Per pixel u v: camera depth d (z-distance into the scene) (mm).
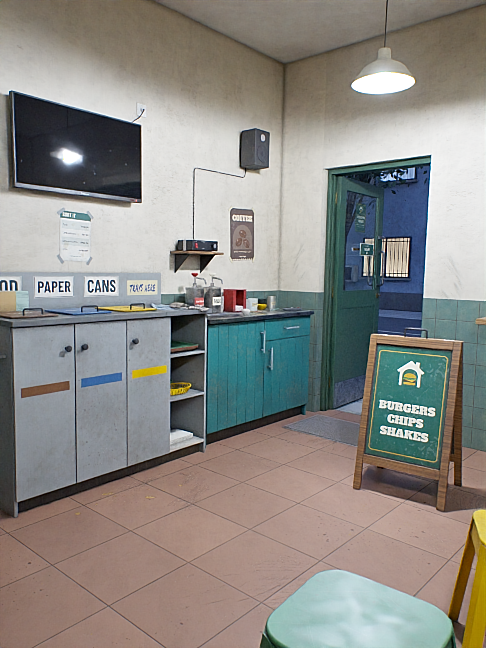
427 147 3922
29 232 3117
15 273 3061
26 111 2952
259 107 4505
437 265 3929
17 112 2916
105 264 3514
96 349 2931
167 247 3890
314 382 4712
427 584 2187
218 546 2443
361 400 5194
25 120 2952
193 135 3988
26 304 3024
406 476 3311
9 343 2602
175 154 3875
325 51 4415
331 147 4446
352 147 4319
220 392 3789
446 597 2105
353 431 4186
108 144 3348
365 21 3880
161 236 3841
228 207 4328
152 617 1950
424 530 2634
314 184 4577
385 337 3121
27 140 2968
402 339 3067
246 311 4015
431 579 2222
